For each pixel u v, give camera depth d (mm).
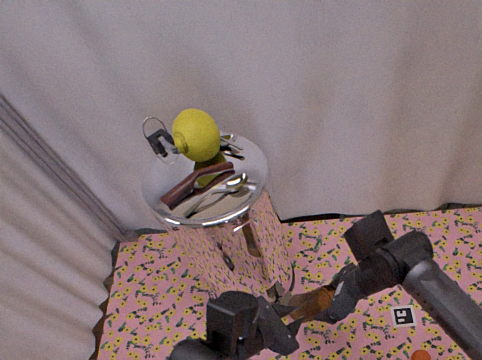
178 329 844
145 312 866
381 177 840
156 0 501
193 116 491
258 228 585
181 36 543
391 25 548
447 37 576
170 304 873
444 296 365
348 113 687
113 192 841
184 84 613
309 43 573
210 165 550
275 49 576
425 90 660
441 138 749
